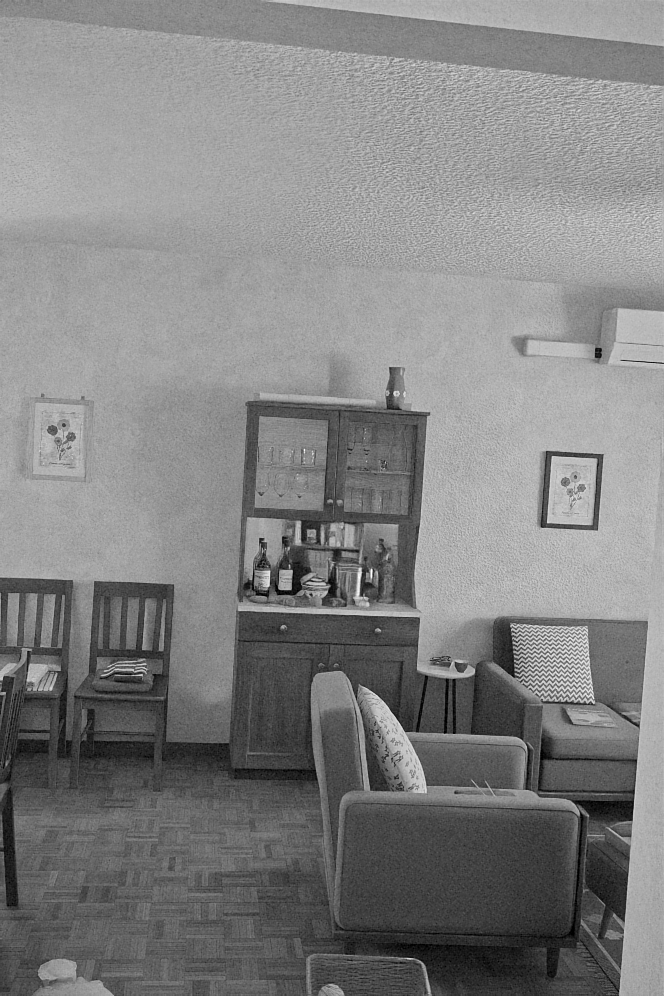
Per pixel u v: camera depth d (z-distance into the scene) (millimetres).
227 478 5206
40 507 5100
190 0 1122
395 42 1206
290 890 3772
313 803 4683
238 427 5196
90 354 5081
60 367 5067
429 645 5396
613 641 5326
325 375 5234
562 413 5404
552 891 3177
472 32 1164
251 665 4867
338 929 3180
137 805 4530
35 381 5057
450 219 3986
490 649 5439
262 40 1224
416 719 5414
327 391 5241
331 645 4909
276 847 4158
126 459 5137
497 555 5410
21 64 2532
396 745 3334
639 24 1165
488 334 5326
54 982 2941
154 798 4628
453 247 4545
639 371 5441
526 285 5334
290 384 5215
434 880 3156
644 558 5514
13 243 5001
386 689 4958
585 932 3565
